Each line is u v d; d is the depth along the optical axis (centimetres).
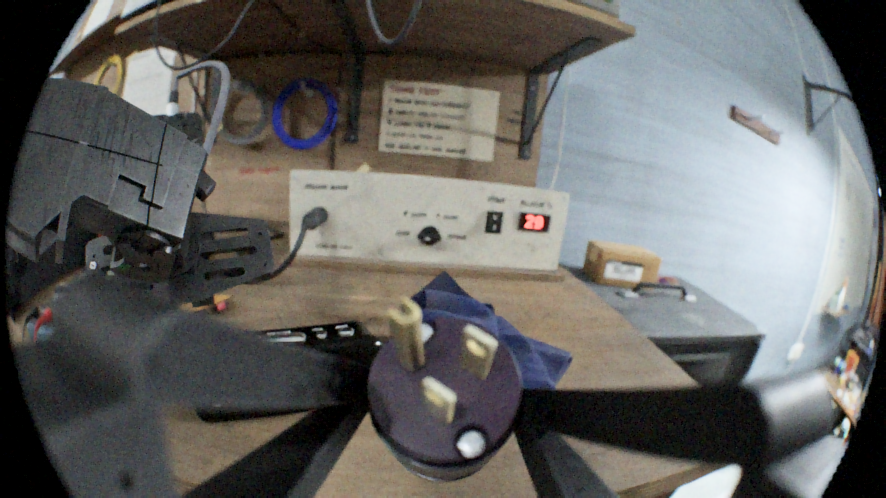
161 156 10.1
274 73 70.2
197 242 17.7
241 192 78.9
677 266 101.6
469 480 19.7
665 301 72.6
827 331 142.7
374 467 20.0
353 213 53.8
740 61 78.6
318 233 54.2
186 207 11.4
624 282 79.5
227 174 76.9
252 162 76.8
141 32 34.7
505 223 56.9
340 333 24.7
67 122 5.7
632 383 31.0
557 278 59.1
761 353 127.0
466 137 80.6
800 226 104.9
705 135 87.3
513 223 57.0
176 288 18.8
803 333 132.3
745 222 99.6
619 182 90.1
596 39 46.9
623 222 94.2
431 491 18.6
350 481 18.5
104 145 7.6
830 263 117.8
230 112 71.8
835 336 151.5
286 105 73.4
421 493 18.4
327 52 69.3
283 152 77.1
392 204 54.0
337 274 52.6
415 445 6.2
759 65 78.9
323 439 6.1
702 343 59.1
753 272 108.0
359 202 53.3
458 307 38.5
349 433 7.3
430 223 55.6
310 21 49.8
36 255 5.6
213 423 20.3
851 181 102.3
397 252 56.6
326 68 71.7
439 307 38.1
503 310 46.1
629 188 91.0
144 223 9.6
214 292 20.5
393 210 54.3
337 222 54.0
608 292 75.2
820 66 75.6
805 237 107.6
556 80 63.4
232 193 78.6
